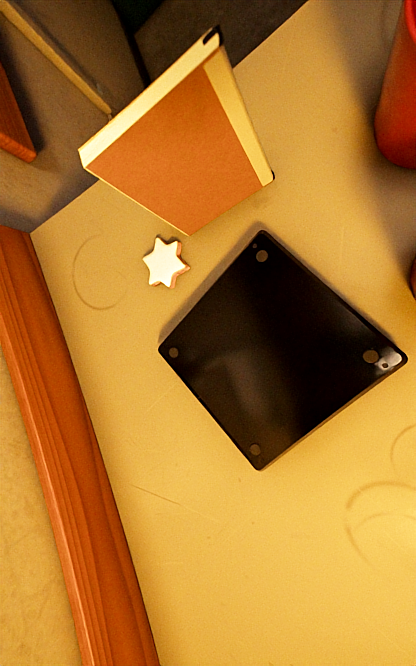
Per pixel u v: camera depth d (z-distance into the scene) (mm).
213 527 310
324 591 271
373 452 251
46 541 297
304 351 249
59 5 807
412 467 241
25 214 429
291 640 284
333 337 240
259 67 276
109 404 358
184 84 157
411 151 214
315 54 259
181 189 234
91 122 714
